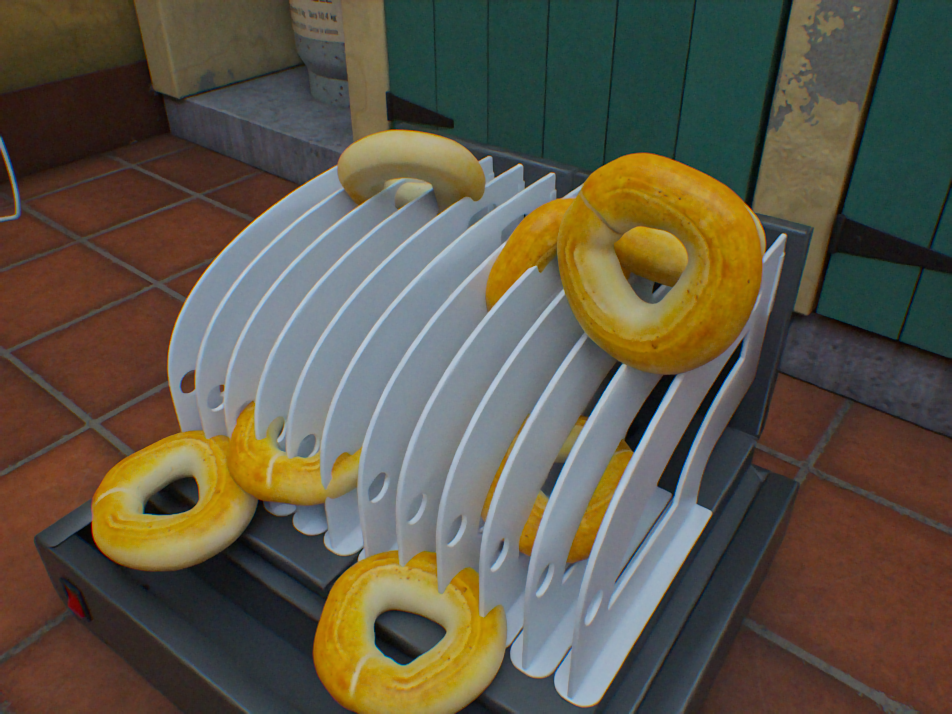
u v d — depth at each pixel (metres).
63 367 0.883
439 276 0.535
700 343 0.398
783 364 0.868
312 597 0.532
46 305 0.992
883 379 0.803
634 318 0.422
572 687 0.437
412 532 0.484
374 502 0.495
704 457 0.540
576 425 0.528
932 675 0.573
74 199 1.256
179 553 0.503
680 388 0.429
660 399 0.670
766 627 0.606
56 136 1.349
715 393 0.634
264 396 0.518
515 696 0.448
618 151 0.867
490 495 0.486
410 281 0.562
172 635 0.508
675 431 0.449
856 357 0.811
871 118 0.690
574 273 0.429
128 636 0.540
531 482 0.456
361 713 0.428
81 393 0.844
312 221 0.592
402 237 0.589
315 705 0.546
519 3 0.868
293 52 1.559
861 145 0.705
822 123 0.720
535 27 0.868
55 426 0.799
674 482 0.589
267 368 0.513
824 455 0.766
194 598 0.619
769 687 0.565
